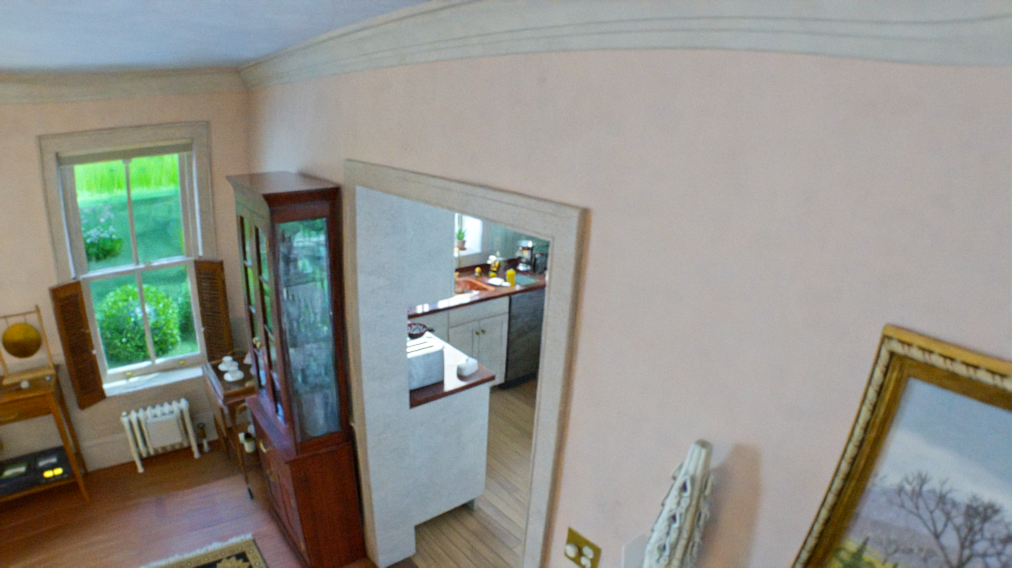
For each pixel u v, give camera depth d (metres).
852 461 0.695
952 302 0.588
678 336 0.984
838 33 0.634
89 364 2.707
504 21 1.144
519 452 3.656
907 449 0.645
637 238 1.022
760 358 0.855
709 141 0.864
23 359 2.465
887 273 0.663
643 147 0.973
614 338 1.109
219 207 3.128
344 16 1.460
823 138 0.707
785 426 0.829
